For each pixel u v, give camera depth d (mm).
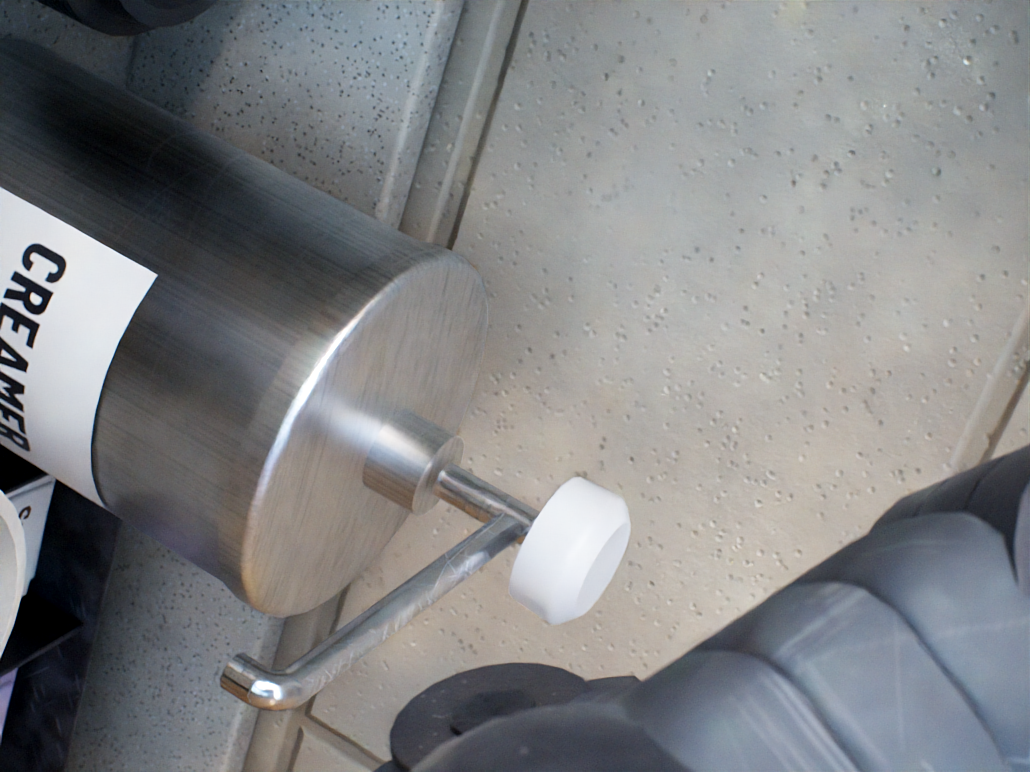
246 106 627
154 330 499
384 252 515
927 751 97
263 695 417
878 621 100
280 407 482
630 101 577
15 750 747
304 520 514
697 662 102
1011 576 103
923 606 101
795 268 566
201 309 497
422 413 552
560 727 96
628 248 593
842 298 562
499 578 659
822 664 98
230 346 492
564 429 626
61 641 693
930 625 101
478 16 595
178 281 502
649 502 618
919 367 556
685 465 607
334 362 485
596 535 500
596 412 618
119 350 502
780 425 585
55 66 567
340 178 617
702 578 616
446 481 527
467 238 622
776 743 95
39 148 529
